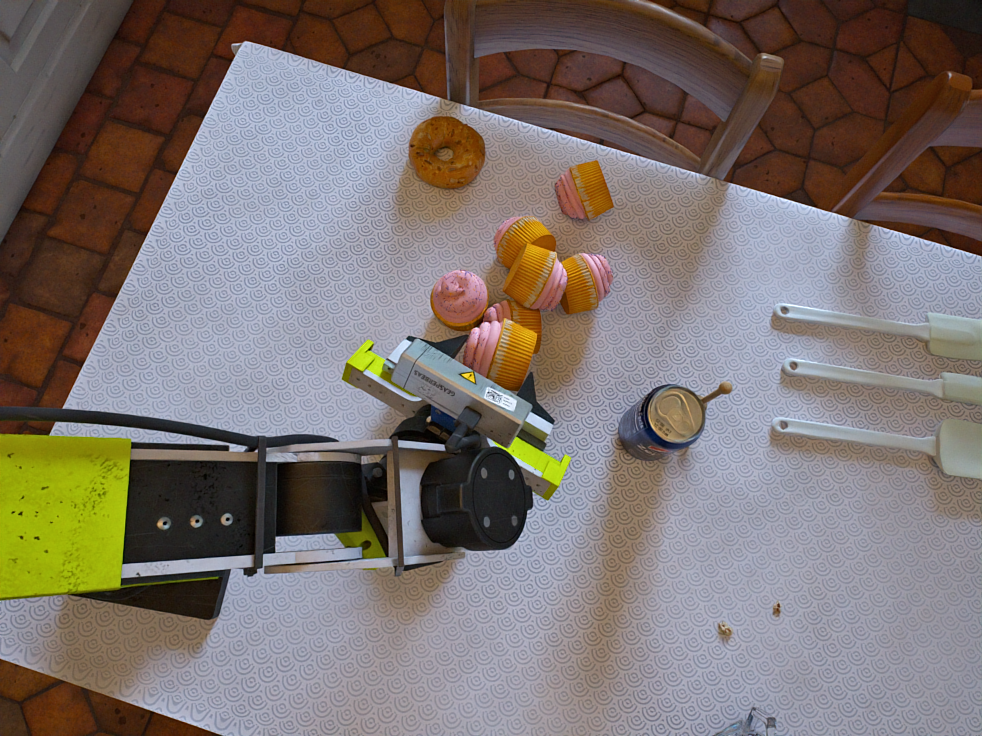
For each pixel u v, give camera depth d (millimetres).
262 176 767
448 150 781
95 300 1527
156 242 744
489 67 1706
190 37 1704
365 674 642
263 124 784
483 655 649
